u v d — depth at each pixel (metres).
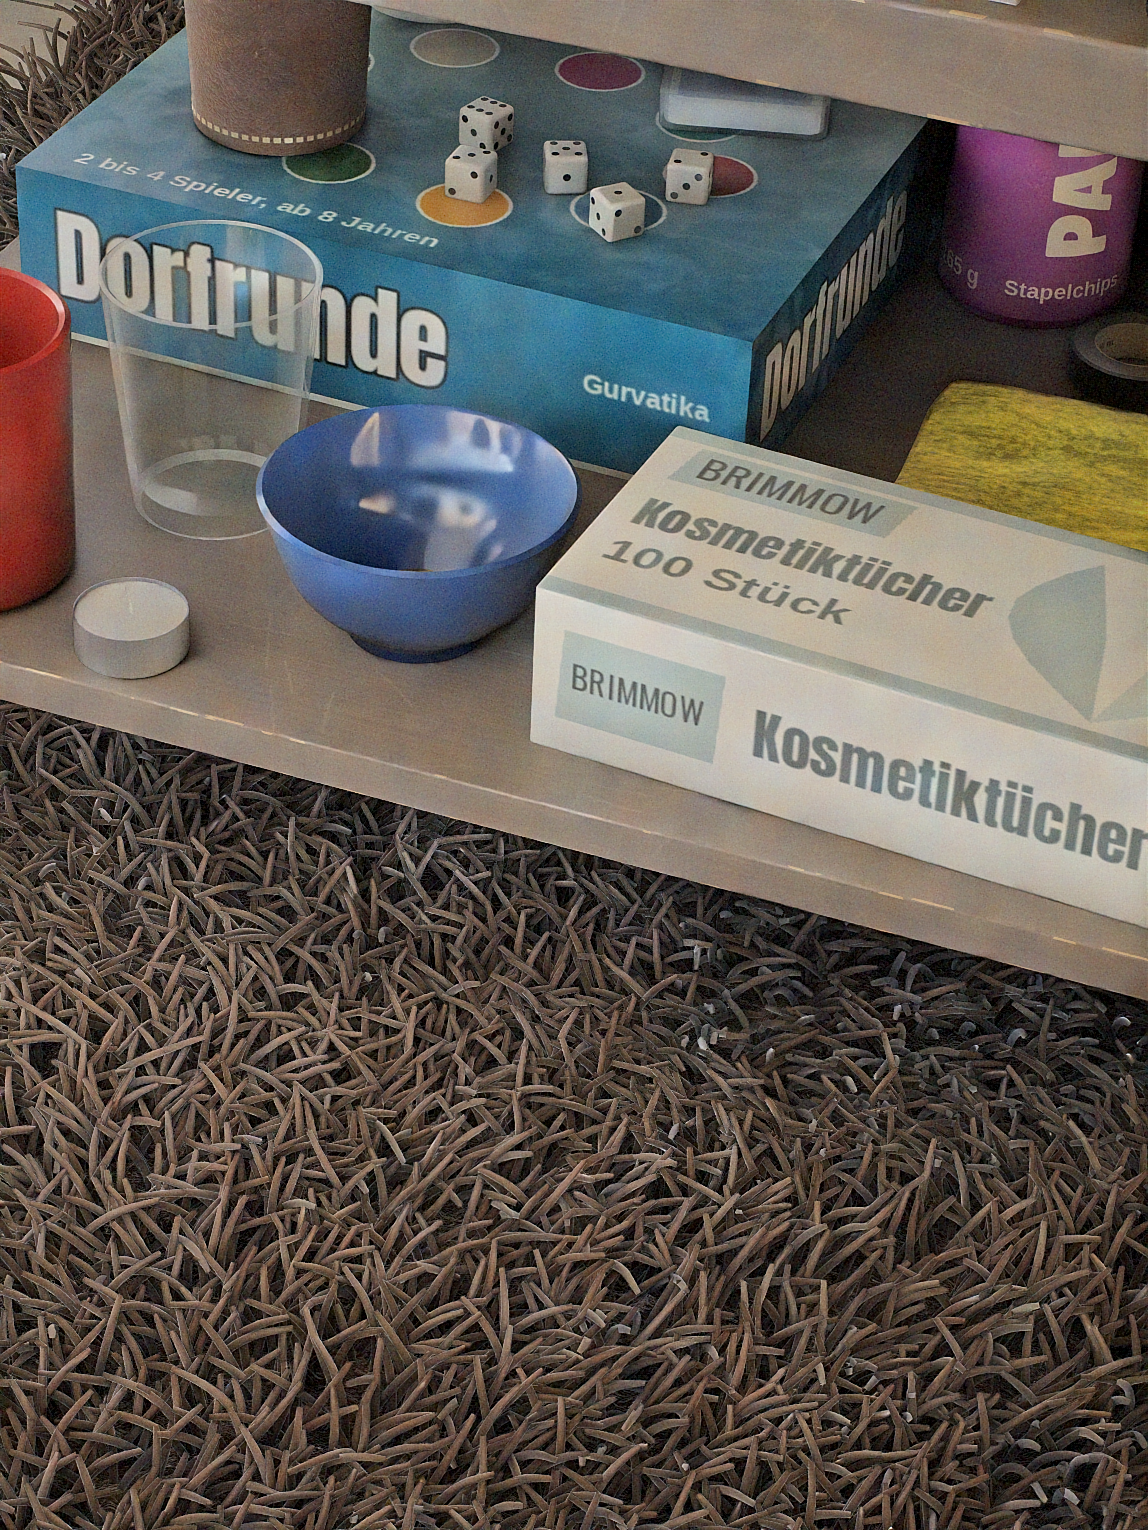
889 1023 1.304
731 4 0.988
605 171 1.391
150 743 1.413
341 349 1.362
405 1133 1.245
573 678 1.191
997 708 1.133
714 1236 1.206
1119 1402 1.155
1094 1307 1.198
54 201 1.377
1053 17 0.966
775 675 1.155
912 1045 1.313
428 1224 1.209
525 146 1.405
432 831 1.378
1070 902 1.153
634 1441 1.136
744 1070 1.262
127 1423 1.150
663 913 1.332
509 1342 1.164
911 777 1.154
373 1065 1.265
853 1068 1.266
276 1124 1.245
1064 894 1.153
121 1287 1.181
